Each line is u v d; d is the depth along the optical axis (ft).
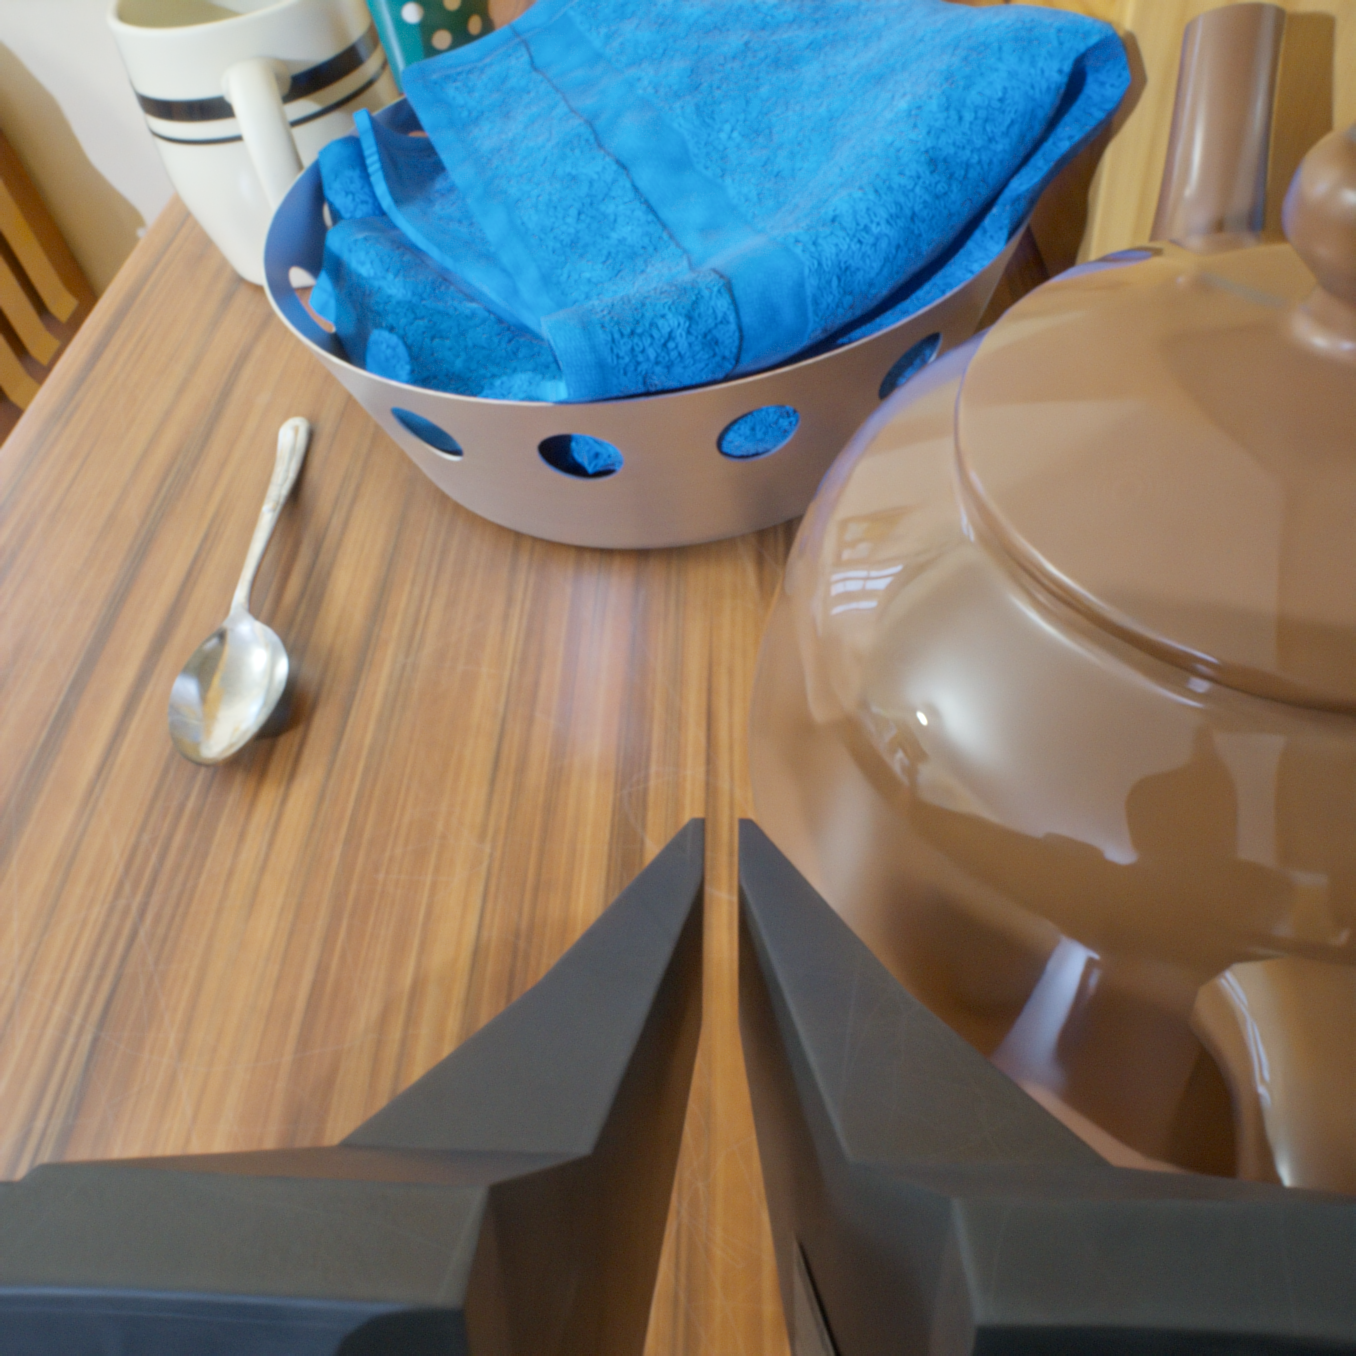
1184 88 0.666
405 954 0.719
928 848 0.402
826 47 0.933
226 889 0.769
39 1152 0.663
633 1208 0.280
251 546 0.954
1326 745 0.340
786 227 0.777
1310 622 0.332
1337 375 0.359
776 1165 0.317
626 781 0.783
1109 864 0.359
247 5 1.249
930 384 0.504
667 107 0.935
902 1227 0.187
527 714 0.834
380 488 1.031
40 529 1.060
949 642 0.404
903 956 0.434
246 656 0.891
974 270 0.812
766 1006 0.318
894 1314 0.195
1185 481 0.359
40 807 0.837
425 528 0.986
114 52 4.163
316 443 1.089
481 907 0.734
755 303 0.737
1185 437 0.365
